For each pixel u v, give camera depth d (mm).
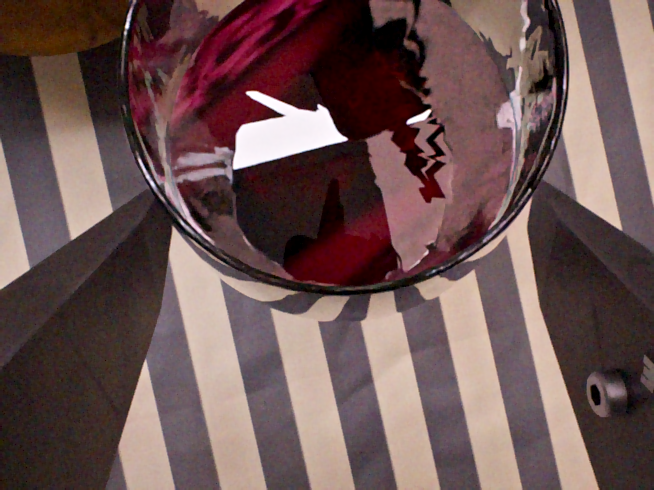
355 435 344
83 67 329
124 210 115
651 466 89
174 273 333
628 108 369
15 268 322
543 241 118
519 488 356
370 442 345
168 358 332
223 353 335
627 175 368
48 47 255
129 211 114
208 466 333
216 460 334
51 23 250
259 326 338
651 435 88
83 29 254
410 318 349
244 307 337
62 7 247
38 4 244
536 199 122
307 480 340
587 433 107
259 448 337
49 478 90
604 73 367
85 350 97
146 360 330
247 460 336
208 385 334
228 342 336
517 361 357
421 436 349
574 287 106
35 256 324
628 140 369
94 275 97
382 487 345
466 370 353
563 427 360
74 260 100
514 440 356
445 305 352
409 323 349
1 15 245
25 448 84
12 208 323
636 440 92
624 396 94
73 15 250
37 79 326
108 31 259
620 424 96
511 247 358
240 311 337
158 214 121
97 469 104
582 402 107
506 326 357
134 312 112
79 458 98
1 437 79
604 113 367
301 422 340
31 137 325
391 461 346
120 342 107
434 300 351
